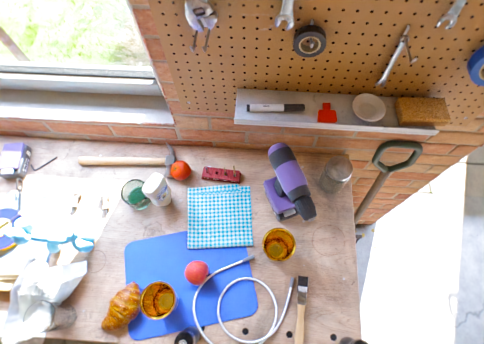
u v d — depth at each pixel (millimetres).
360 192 1417
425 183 1281
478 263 1778
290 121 722
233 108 857
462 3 507
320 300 894
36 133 1112
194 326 862
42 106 1037
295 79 736
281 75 727
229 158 1086
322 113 735
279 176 801
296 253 951
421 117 708
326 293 902
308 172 1063
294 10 569
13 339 840
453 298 1701
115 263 940
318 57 668
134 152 1098
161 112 1024
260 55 675
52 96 1054
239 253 949
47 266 875
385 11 556
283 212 958
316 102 761
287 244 923
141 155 1093
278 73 721
